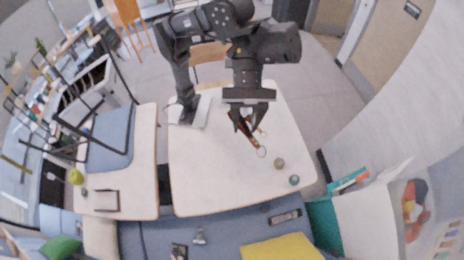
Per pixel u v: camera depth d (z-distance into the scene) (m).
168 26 0.294
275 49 0.203
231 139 0.671
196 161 0.623
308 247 0.501
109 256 0.493
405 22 0.660
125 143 0.625
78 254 0.480
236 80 0.272
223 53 1.073
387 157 0.589
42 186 0.737
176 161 0.622
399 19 0.720
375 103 0.643
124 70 2.115
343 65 1.969
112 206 0.488
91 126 0.677
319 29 2.554
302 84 1.850
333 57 2.225
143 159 0.623
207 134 0.684
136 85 1.904
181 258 0.610
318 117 1.602
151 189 0.559
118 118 0.722
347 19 2.280
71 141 1.250
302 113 1.628
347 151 0.958
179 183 0.577
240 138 0.673
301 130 1.525
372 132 0.700
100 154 0.614
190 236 0.691
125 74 2.056
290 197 0.794
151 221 0.718
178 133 0.687
